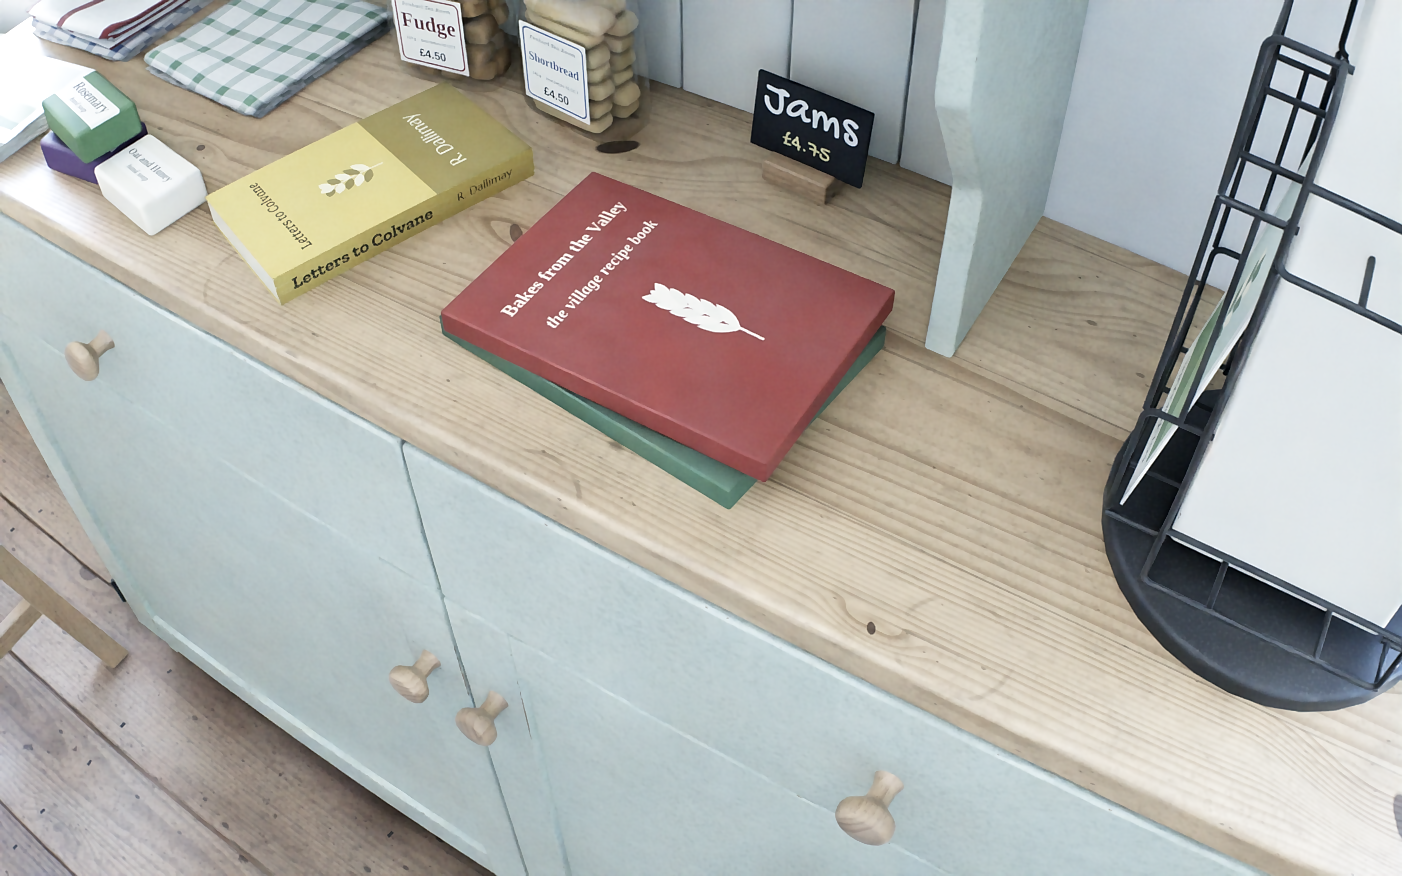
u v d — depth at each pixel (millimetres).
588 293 706
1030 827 609
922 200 810
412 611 883
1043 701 567
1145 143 722
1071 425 680
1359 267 428
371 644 1017
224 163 852
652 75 900
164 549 1220
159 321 805
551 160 841
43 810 1425
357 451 753
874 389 699
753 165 835
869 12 760
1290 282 414
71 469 1247
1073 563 619
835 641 595
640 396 654
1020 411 687
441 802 1246
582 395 674
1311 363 470
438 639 891
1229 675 559
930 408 689
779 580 616
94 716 1524
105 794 1447
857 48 784
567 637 760
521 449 673
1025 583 612
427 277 765
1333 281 440
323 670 1160
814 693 637
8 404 1899
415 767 1208
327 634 1072
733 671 669
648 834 953
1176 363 711
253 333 737
